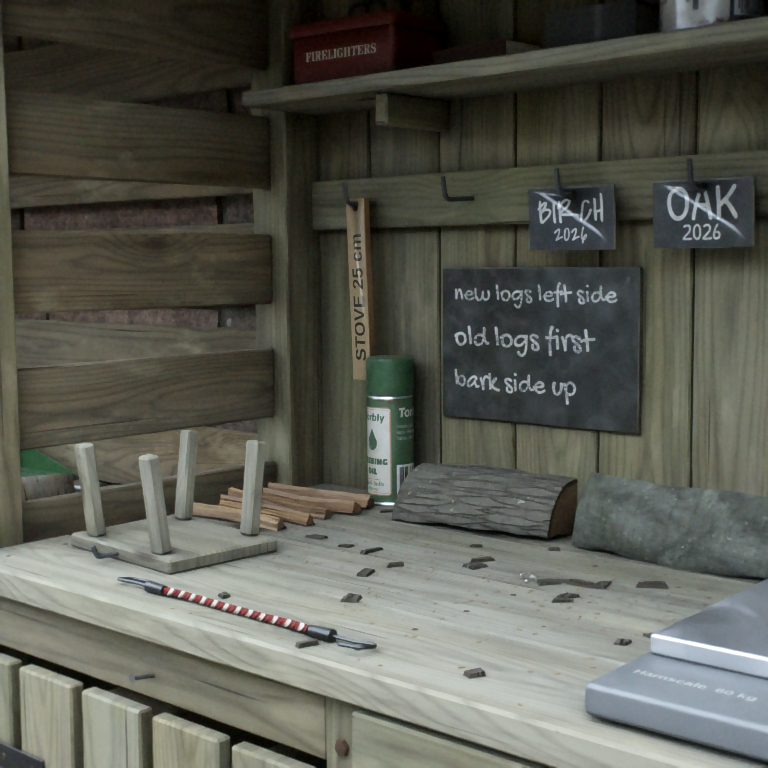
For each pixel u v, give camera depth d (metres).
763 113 1.369
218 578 1.307
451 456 1.700
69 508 1.564
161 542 1.342
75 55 2.186
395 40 1.550
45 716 1.324
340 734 1.058
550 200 1.499
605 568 1.334
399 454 1.678
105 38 1.562
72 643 1.320
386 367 1.665
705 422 1.445
